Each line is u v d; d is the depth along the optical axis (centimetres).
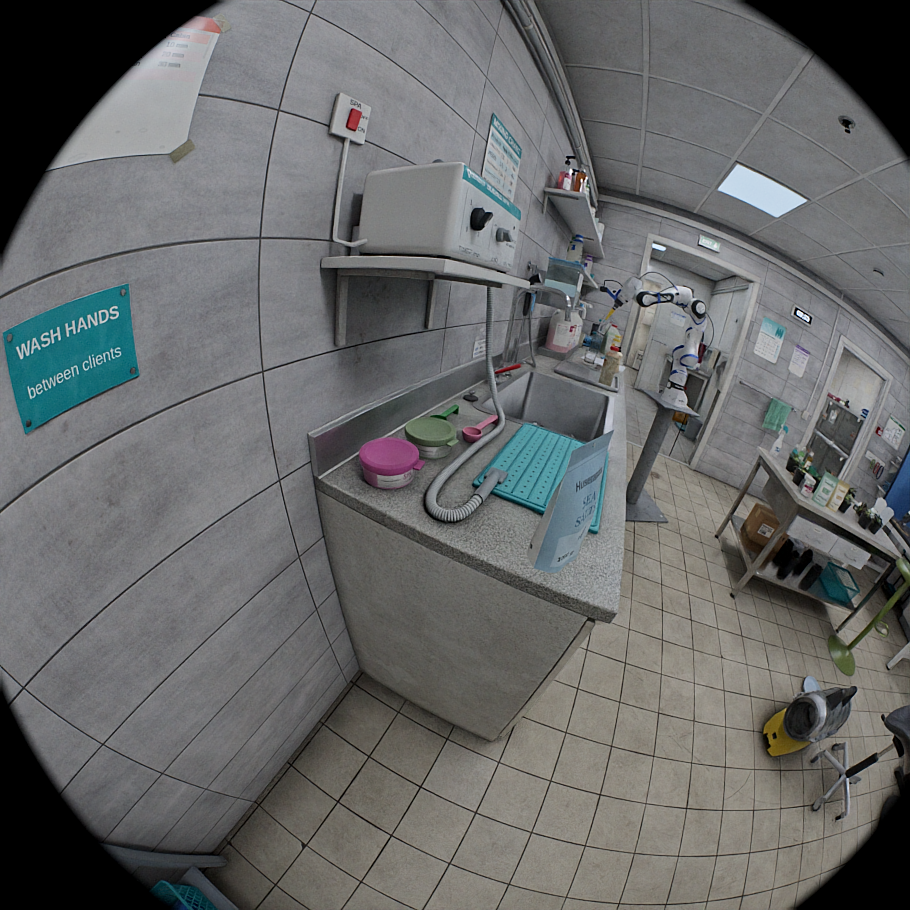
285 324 42.1
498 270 60.5
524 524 58.6
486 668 65.9
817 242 117.6
